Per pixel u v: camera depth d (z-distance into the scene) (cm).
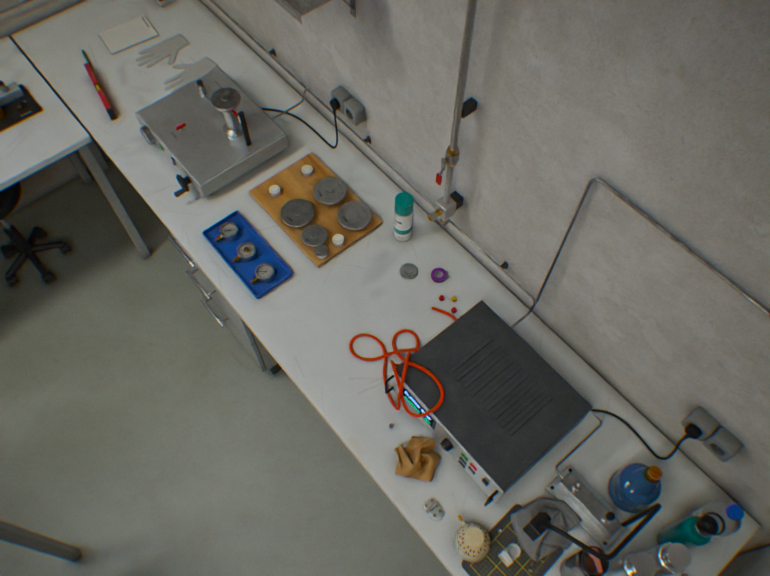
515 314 216.2
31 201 349.9
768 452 163.2
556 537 180.4
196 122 244.1
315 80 246.9
